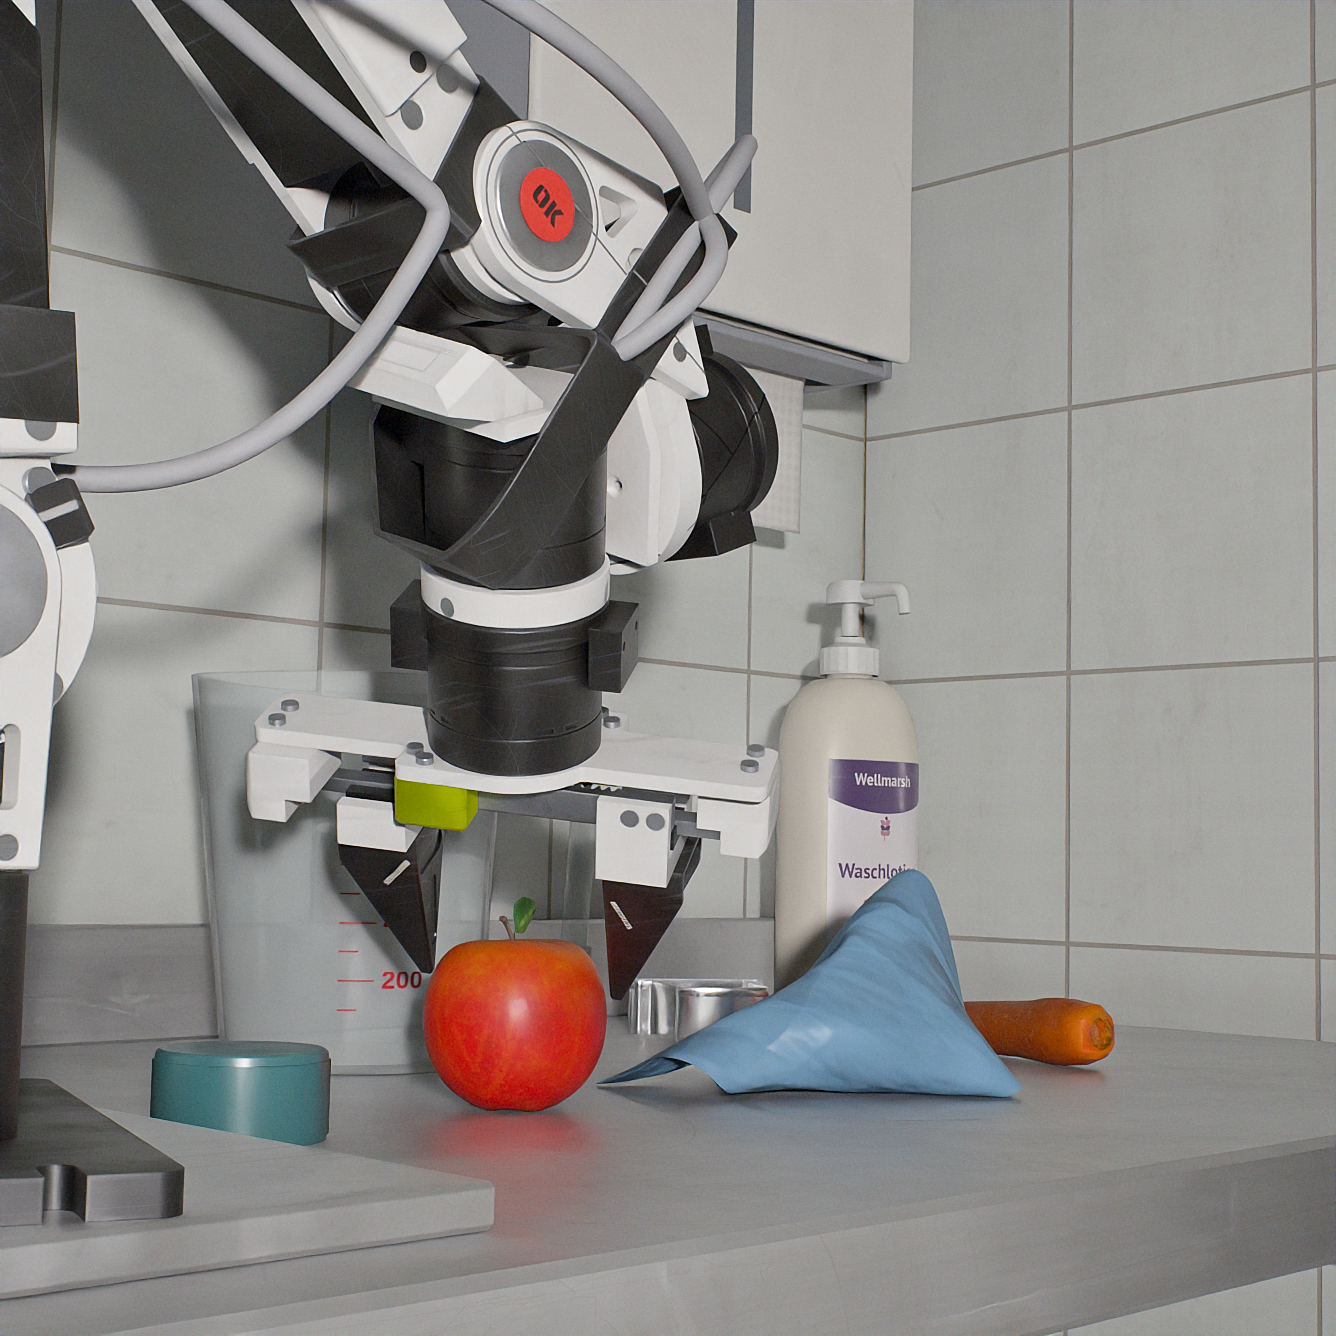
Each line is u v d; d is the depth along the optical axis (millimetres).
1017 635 1223
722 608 1217
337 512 1028
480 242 586
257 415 997
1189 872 1134
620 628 639
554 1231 479
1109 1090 801
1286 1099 782
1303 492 1104
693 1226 489
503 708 638
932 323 1284
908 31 1156
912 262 1298
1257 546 1121
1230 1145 650
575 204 605
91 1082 759
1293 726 1098
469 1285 426
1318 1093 805
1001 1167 593
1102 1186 583
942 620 1262
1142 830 1156
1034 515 1221
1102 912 1170
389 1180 475
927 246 1291
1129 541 1176
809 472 1277
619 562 672
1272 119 1133
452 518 620
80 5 941
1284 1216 651
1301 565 1102
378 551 1044
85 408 933
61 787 917
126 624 943
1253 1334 1088
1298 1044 1027
